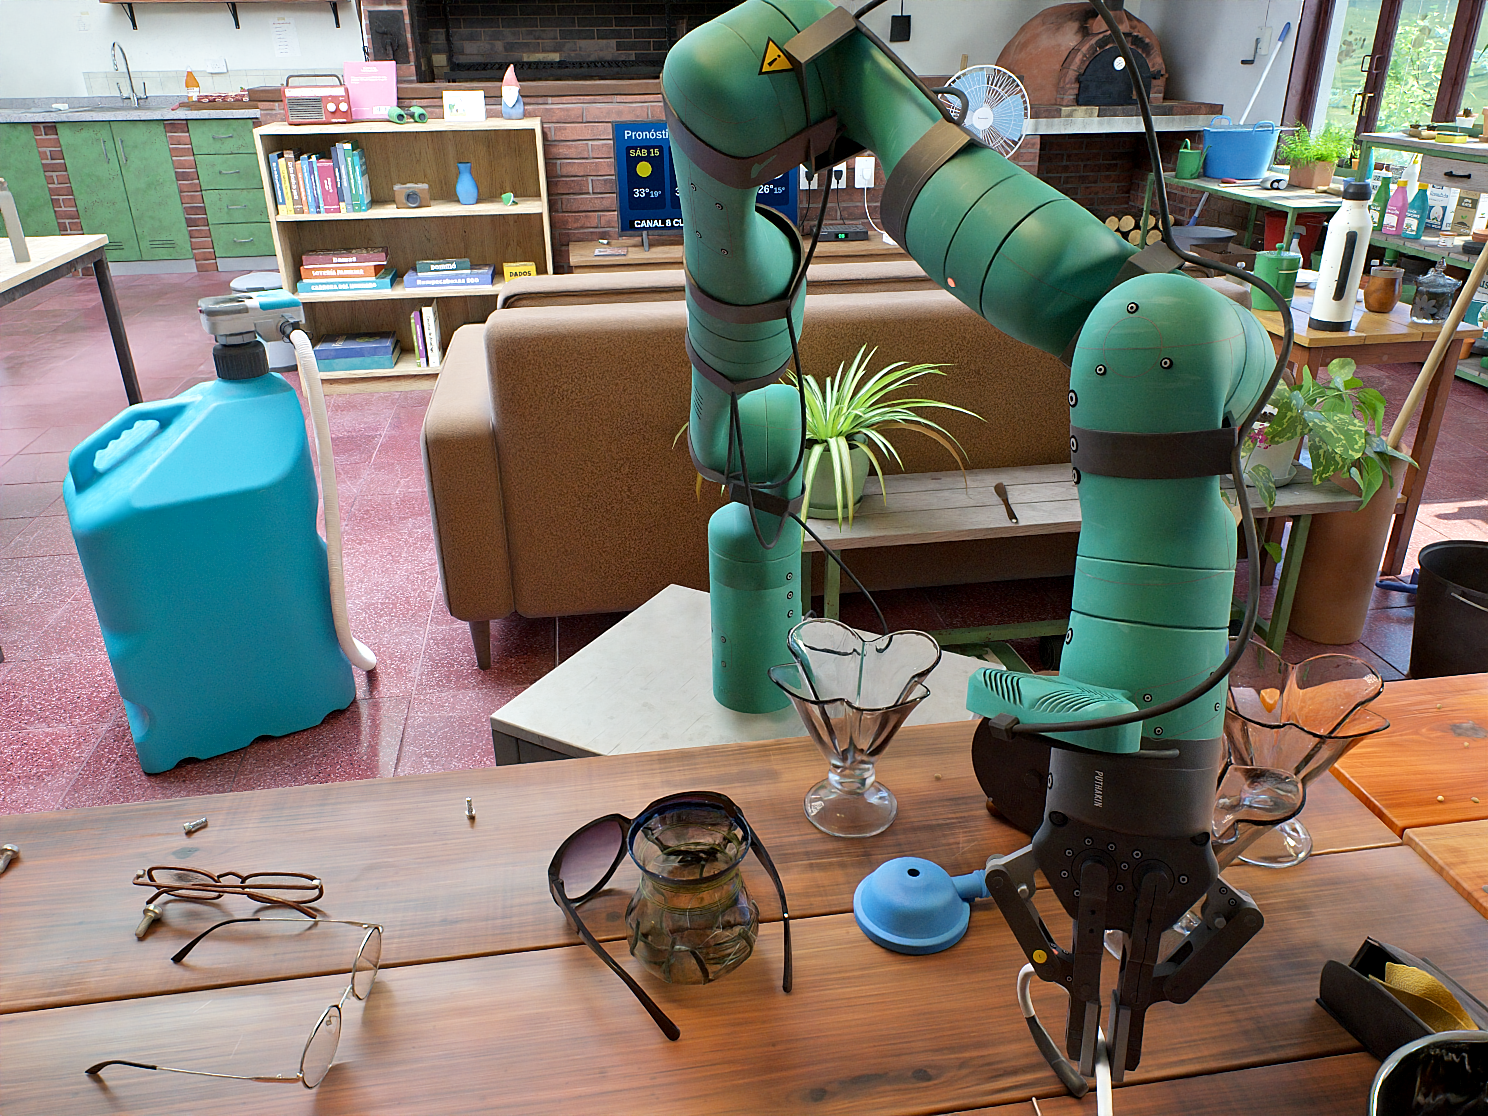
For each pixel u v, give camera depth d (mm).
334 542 2158
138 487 1959
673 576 2394
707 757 897
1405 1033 596
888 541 2077
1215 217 6767
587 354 2167
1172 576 489
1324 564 2483
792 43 629
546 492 2274
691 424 1020
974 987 679
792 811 834
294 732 2267
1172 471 480
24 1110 608
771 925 728
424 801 849
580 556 2344
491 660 2520
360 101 4207
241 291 4541
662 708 1154
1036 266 525
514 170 4438
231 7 6670
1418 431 2722
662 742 1099
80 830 822
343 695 2314
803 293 833
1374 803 834
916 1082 618
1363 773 865
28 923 736
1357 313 2719
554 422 2214
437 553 2326
